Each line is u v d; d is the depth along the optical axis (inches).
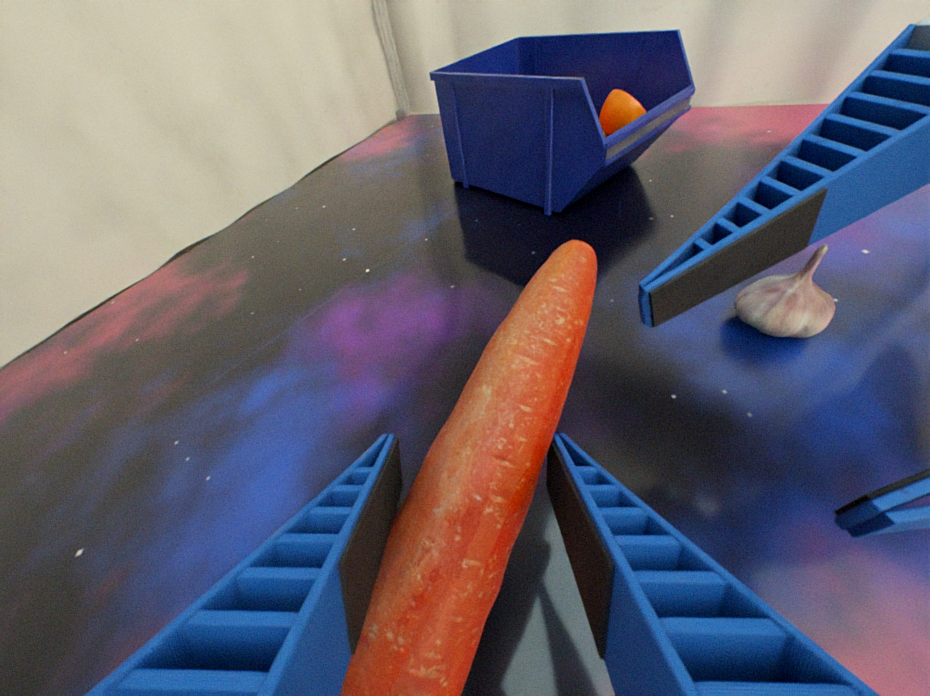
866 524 2.62
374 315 15.33
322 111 28.67
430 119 32.92
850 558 7.34
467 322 14.02
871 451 8.57
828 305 9.96
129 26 18.39
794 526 7.86
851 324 10.96
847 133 3.86
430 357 13.13
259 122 24.58
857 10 18.38
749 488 8.50
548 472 4.30
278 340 15.35
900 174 3.82
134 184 20.50
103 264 20.04
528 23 25.85
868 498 2.47
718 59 22.19
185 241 23.43
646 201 17.50
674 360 11.22
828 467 8.50
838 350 10.46
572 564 3.30
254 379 14.00
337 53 28.05
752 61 21.69
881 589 6.96
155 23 19.16
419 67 31.68
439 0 27.86
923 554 7.19
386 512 3.70
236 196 24.94
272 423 12.38
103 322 18.96
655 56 16.59
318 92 27.88
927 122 3.40
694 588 2.22
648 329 12.21
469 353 12.93
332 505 3.29
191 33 20.31
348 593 2.56
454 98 18.53
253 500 10.57
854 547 7.45
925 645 6.38
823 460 8.62
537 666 7.09
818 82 20.79
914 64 3.83
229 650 2.07
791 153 4.03
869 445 8.66
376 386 12.66
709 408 9.98
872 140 3.68
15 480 12.72
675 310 4.41
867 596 6.93
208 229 23.93
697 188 17.46
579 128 14.45
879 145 3.52
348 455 11.01
